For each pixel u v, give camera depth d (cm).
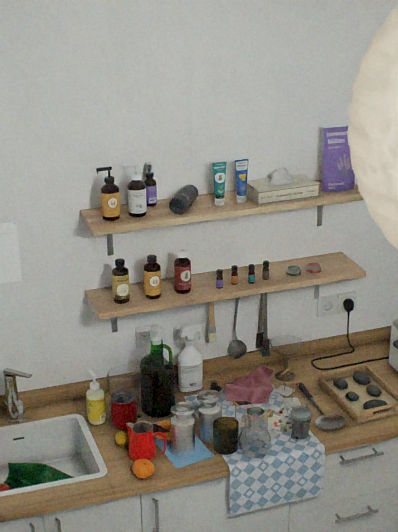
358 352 385.6
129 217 323.0
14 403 339.0
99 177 328.8
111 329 351.9
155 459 320.3
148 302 332.8
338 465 336.0
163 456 321.8
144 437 315.8
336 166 340.2
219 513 326.5
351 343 388.3
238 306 366.3
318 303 376.7
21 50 304.0
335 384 358.5
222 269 358.0
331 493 340.0
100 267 341.6
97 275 342.4
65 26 305.7
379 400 345.8
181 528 323.6
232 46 326.6
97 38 310.6
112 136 324.9
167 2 313.6
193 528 325.3
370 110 125.5
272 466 320.1
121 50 314.7
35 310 339.5
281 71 336.0
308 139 349.5
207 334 366.5
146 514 316.5
